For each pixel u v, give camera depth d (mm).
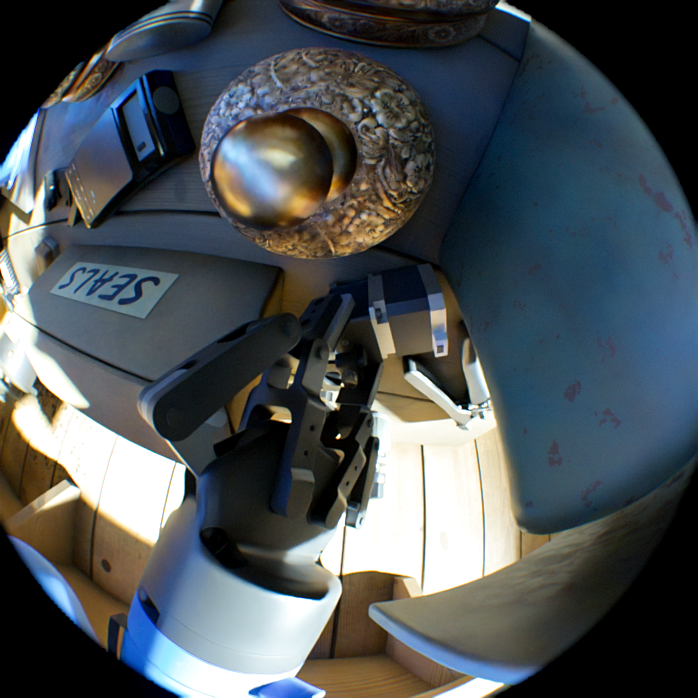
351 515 115
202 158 57
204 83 55
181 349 96
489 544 301
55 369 83
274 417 349
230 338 82
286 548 68
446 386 248
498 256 65
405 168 57
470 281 80
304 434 77
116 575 117
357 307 128
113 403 93
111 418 106
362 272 152
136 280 112
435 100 65
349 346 139
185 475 58
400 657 112
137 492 238
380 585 244
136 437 116
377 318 129
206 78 53
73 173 53
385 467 386
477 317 74
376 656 131
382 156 53
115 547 155
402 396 272
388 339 134
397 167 56
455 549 295
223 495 54
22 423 148
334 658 130
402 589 219
